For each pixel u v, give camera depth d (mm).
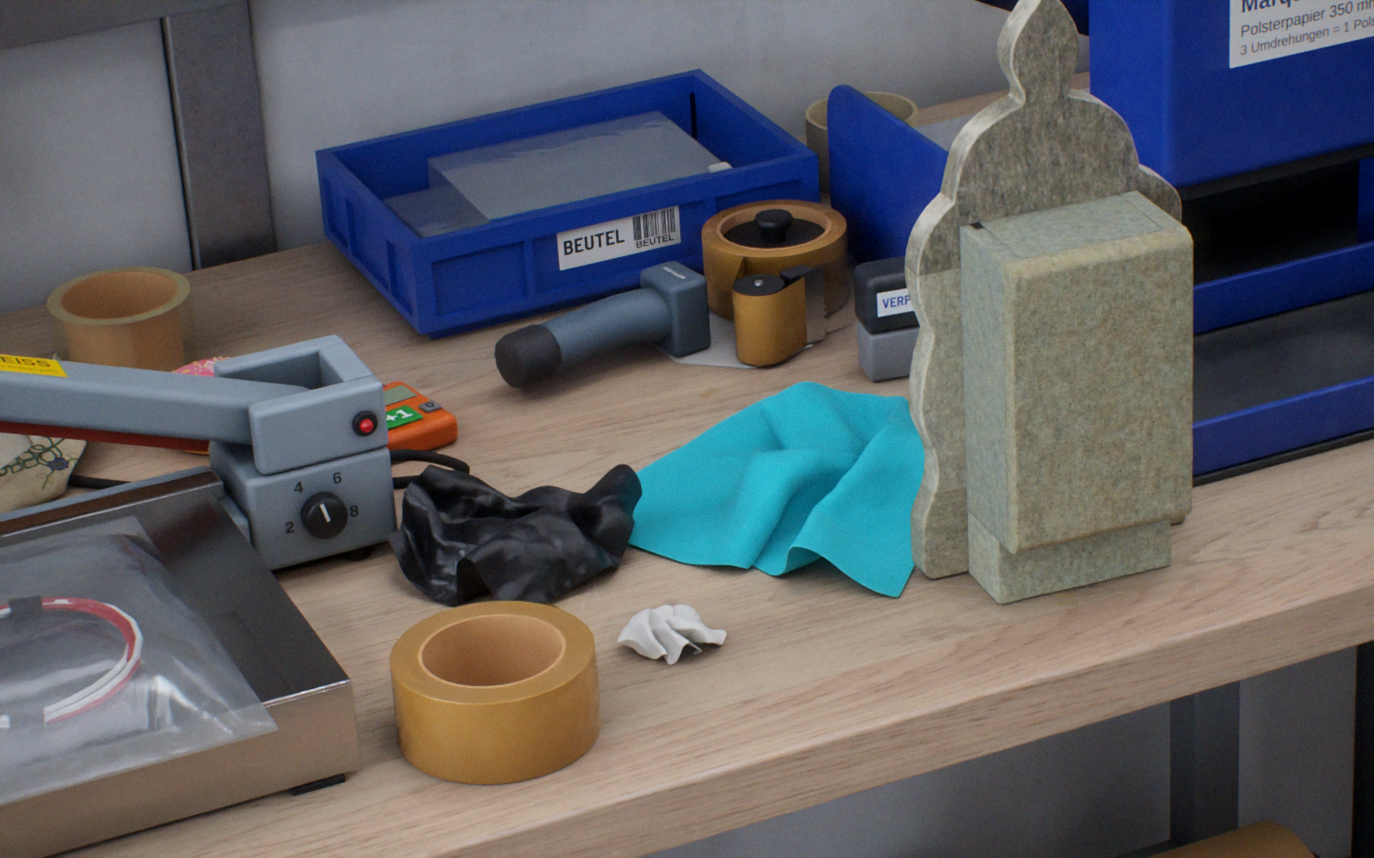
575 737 1866
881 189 2364
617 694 1932
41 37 2353
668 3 2610
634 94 2566
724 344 2329
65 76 2438
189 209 2510
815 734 1881
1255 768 3152
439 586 2048
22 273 2482
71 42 2430
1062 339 1904
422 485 2094
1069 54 1915
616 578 2051
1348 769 3200
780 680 1935
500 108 2586
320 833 1823
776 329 2284
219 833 1829
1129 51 2180
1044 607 1990
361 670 1973
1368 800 3003
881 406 2197
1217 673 1972
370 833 1820
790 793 1880
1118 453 1947
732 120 2530
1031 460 1929
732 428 2204
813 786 1885
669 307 2297
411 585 2059
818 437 2148
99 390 1999
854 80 2702
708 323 2315
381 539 2088
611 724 1903
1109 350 1918
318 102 2524
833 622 1989
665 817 1852
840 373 2283
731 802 1866
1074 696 1935
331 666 1860
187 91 2469
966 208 1932
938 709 1900
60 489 2183
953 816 3028
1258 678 3112
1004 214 1941
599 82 2612
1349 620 1998
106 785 1809
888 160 2343
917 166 2303
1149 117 2175
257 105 2496
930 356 1962
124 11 2370
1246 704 3118
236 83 2482
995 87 2757
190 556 1981
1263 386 2214
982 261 1912
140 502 2048
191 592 1943
